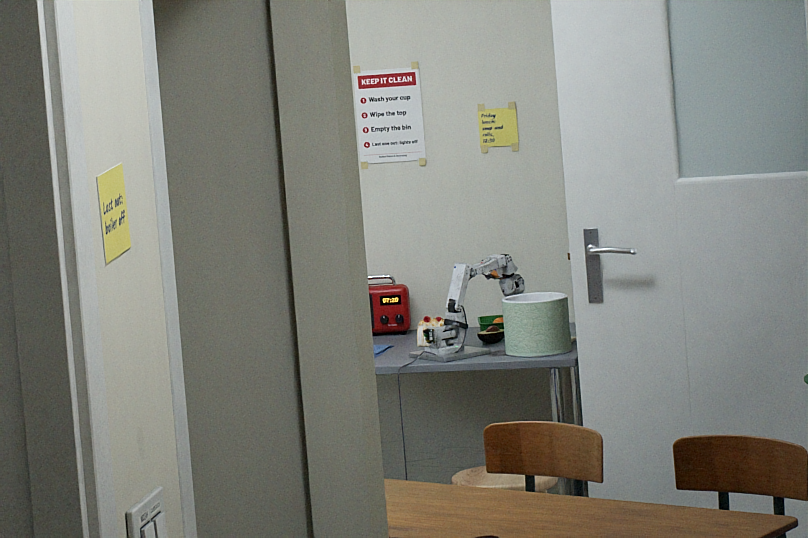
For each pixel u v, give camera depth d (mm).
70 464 2440
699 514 4961
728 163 6342
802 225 6281
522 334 6638
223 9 3988
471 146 7277
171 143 4024
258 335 4009
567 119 6440
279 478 4016
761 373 6337
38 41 2420
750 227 6320
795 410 6318
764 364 6333
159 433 2740
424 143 7308
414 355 6782
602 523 4950
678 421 6408
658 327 6407
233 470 4034
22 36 2423
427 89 7299
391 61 7320
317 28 3900
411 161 7325
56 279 2431
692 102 6359
